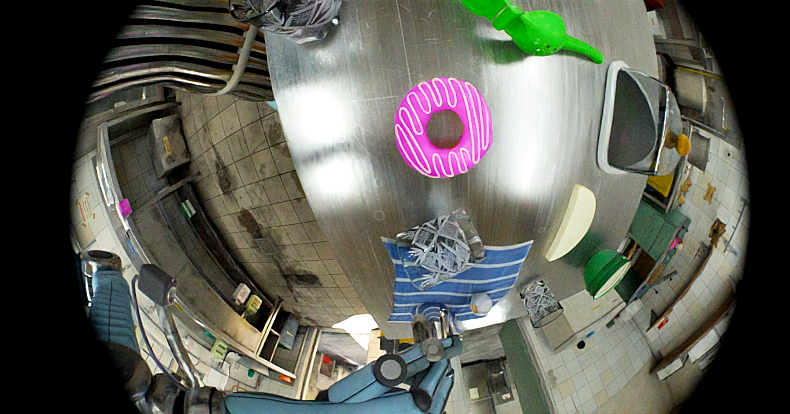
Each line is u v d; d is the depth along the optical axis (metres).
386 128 0.182
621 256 0.241
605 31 0.088
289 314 1.929
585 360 1.015
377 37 0.133
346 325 2.043
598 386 0.647
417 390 0.077
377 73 0.153
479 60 0.146
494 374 3.324
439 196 0.225
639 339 0.710
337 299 1.704
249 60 0.245
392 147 0.192
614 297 1.068
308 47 0.130
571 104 0.162
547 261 0.308
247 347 0.999
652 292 0.795
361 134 0.184
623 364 0.636
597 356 0.962
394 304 0.342
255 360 1.055
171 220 0.818
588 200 0.219
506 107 0.171
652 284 0.770
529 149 0.195
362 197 0.222
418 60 0.147
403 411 0.060
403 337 0.446
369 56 0.143
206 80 0.176
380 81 0.157
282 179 1.030
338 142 0.186
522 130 0.184
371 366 0.087
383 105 0.170
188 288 0.646
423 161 0.166
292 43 0.124
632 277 1.128
